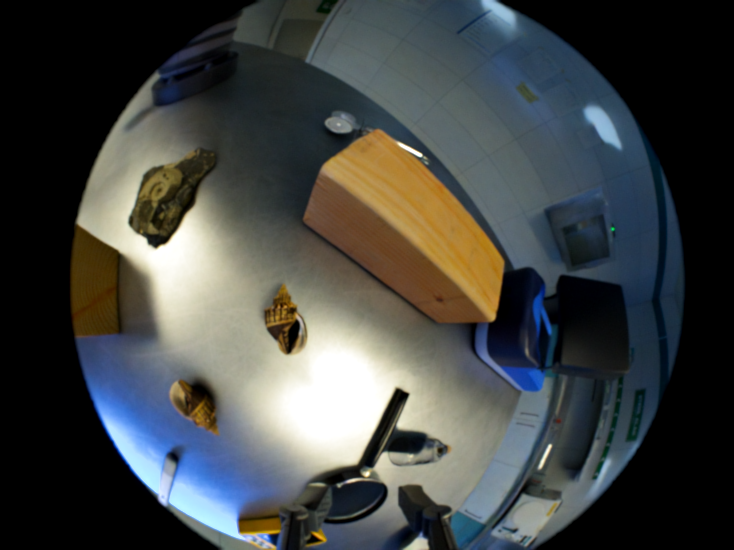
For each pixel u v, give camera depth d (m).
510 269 0.414
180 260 0.112
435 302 0.196
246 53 0.137
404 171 0.140
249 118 0.157
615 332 0.123
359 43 0.674
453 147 1.246
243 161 0.153
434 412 0.222
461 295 0.161
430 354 0.234
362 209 0.127
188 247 0.118
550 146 0.728
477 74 0.622
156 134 0.071
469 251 0.163
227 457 0.092
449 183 0.337
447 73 0.725
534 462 0.593
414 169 0.147
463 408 0.252
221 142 0.137
